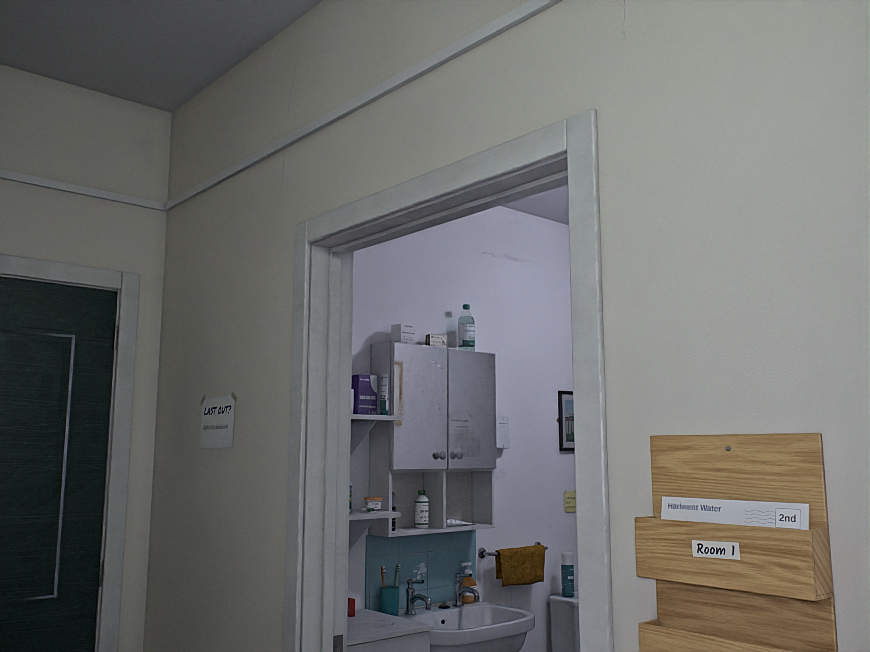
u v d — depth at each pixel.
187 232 2.671
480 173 1.599
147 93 2.721
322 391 2.044
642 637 1.176
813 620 1.045
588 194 1.387
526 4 1.548
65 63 2.514
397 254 3.489
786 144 1.145
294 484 1.996
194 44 2.393
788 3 1.165
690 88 1.273
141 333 2.713
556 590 3.905
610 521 1.304
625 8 1.387
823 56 1.118
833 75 1.105
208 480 2.378
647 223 1.308
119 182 2.723
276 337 2.165
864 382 1.035
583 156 1.404
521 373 3.918
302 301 2.055
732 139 1.209
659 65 1.322
